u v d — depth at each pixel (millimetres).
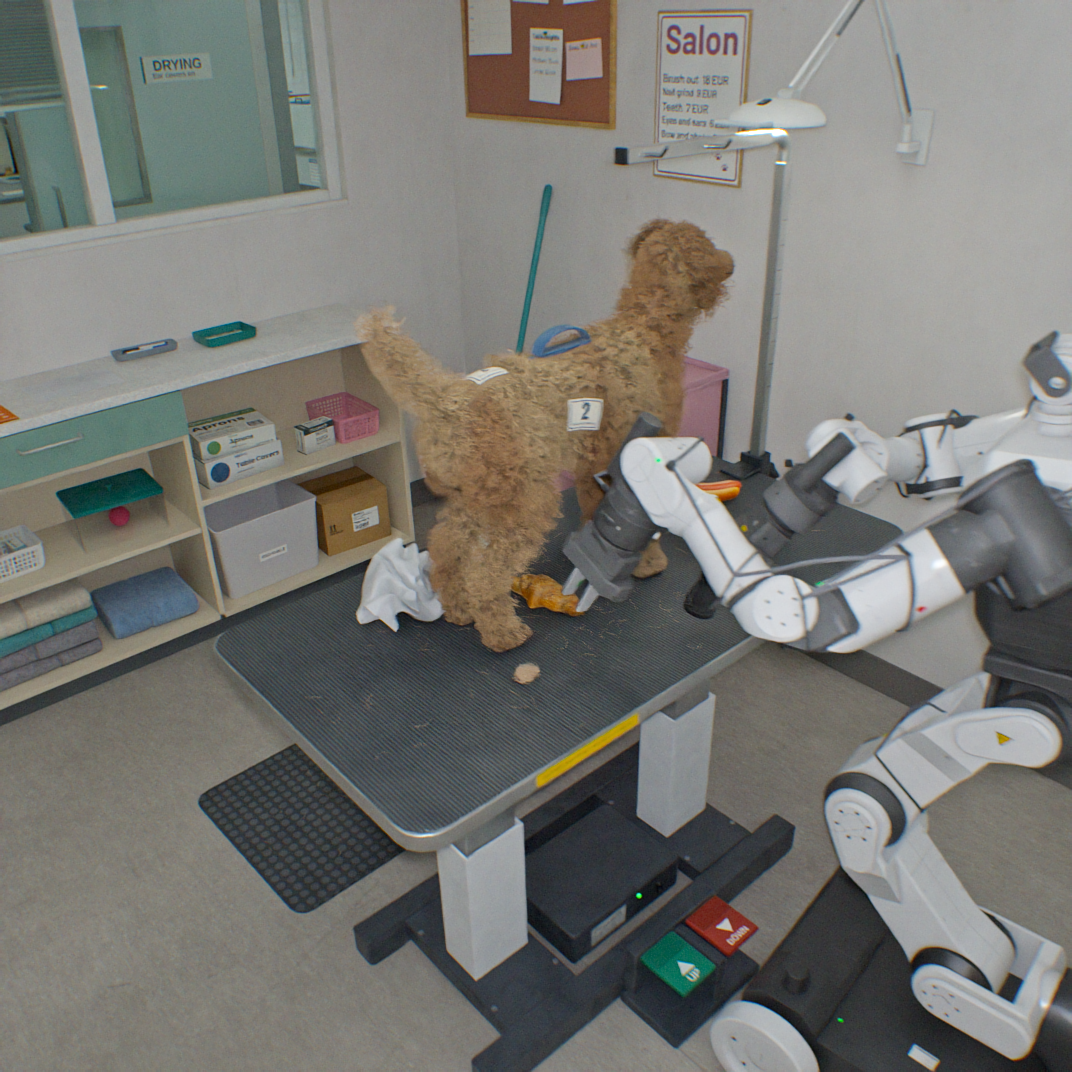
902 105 2143
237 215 2981
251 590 3116
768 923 2062
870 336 2408
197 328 3005
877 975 1748
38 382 2646
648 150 1574
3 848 2282
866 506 2590
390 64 3120
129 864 2238
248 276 3057
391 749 1340
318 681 1481
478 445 1350
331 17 2930
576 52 2798
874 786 1548
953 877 1639
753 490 2040
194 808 2400
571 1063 1789
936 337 2275
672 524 1217
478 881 1748
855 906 1863
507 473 1370
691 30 2482
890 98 2158
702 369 2788
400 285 3456
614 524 1280
